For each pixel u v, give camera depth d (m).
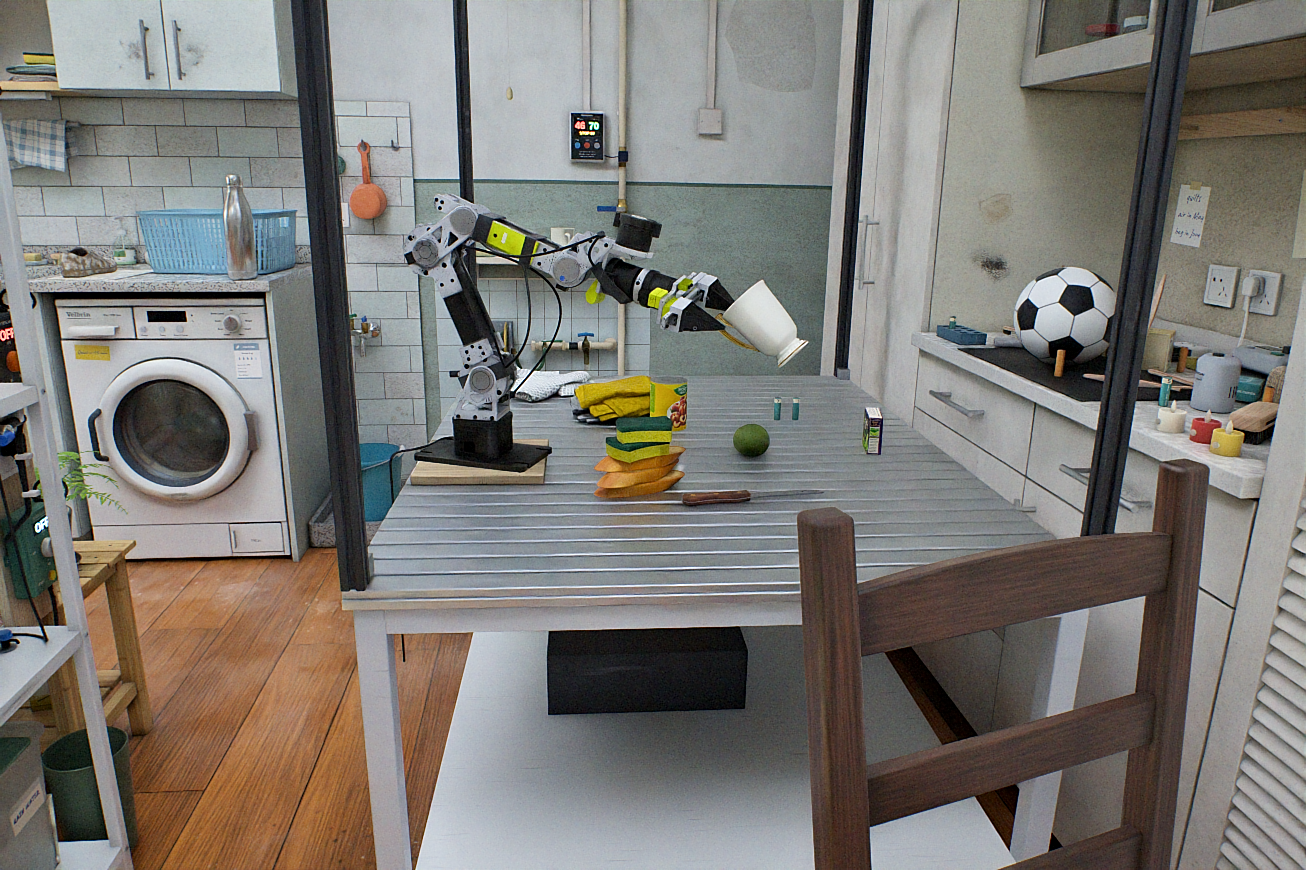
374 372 3.311
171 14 2.657
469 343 1.502
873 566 1.206
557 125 3.157
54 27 2.629
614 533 1.295
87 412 2.695
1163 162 1.036
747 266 3.371
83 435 2.712
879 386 2.443
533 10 3.046
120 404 2.666
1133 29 1.997
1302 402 1.043
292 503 2.825
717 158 3.250
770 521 1.351
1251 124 1.787
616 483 1.425
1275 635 1.095
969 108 2.024
